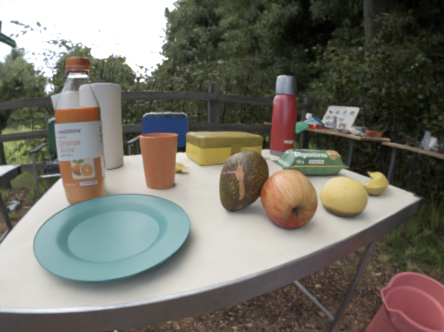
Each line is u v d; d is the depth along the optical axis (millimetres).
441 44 2660
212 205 328
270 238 241
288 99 664
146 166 371
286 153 495
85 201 277
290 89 659
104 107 449
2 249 163
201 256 207
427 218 1464
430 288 521
